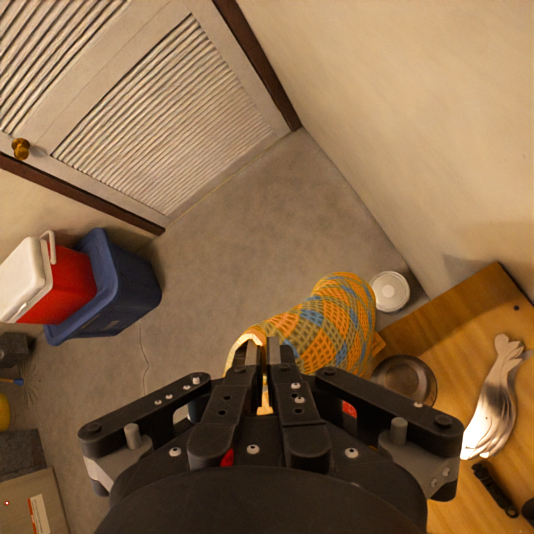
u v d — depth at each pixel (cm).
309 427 8.7
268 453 9.0
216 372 160.8
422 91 36.6
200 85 120.8
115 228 173.0
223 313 164.8
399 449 9.1
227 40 107.7
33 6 76.4
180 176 161.5
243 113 141.6
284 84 126.0
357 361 32.6
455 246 59.7
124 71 103.0
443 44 27.7
